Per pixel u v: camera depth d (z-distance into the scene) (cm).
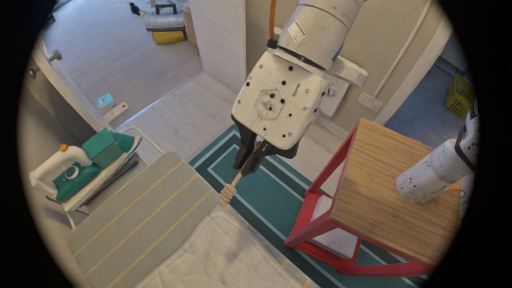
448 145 37.5
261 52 166.2
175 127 169.4
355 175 55.9
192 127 169.4
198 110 179.8
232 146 158.2
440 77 209.6
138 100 187.4
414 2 75.1
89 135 145.5
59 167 76.2
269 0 128.7
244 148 28.8
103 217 46.4
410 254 43.6
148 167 54.3
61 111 119.2
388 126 169.2
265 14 138.6
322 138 162.7
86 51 239.3
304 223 112.6
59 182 46.4
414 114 177.1
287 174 145.0
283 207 132.1
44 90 103.5
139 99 188.1
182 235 44.8
